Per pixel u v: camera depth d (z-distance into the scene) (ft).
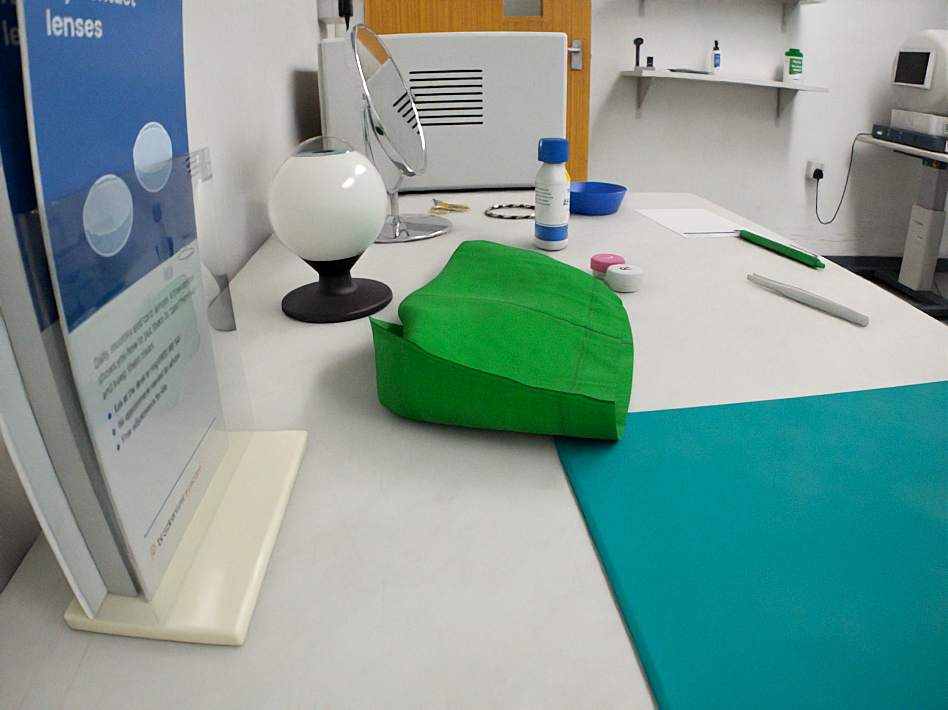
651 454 0.897
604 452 0.906
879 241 9.516
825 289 1.609
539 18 7.211
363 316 1.444
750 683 0.526
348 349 1.286
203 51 1.597
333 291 1.487
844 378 1.117
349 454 0.931
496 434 0.977
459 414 0.942
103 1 0.458
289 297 1.519
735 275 1.715
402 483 0.864
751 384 1.107
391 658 0.589
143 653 0.574
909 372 1.131
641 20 7.757
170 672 0.555
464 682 0.562
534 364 1.162
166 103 0.629
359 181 1.329
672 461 0.878
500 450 0.936
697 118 8.427
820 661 0.536
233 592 0.634
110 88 0.501
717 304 1.496
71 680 0.527
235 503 0.779
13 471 0.752
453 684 0.560
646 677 0.557
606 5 7.641
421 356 0.945
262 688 0.548
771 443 0.908
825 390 1.076
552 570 0.702
